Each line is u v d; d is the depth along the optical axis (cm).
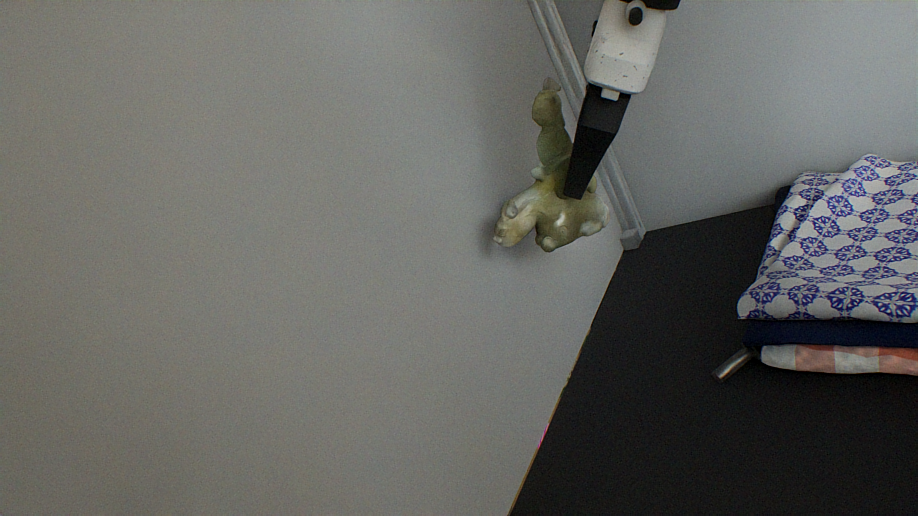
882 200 49.9
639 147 69.3
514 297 51.2
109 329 25.4
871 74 56.1
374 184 40.0
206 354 28.6
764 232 61.9
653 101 66.0
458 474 41.2
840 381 41.3
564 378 55.4
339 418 34.1
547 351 53.8
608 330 59.6
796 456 37.9
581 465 45.7
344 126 38.8
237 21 33.7
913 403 37.3
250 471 29.2
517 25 61.5
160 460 26.0
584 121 37.4
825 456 36.9
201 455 27.4
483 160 51.4
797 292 42.2
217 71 32.0
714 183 67.7
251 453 29.4
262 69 34.4
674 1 36.9
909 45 53.7
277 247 32.9
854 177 52.3
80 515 23.3
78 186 25.5
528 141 58.6
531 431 49.3
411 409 38.8
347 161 38.5
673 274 63.0
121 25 28.3
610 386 52.1
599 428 48.2
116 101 27.4
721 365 46.4
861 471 35.1
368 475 34.9
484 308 47.4
